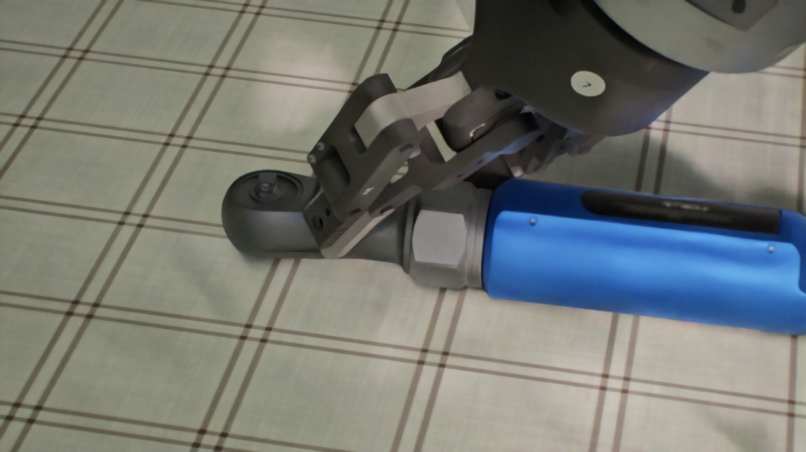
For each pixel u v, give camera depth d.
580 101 0.651
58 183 0.831
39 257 0.785
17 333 0.743
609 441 0.703
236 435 0.698
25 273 0.776
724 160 0.867
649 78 0.639
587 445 0.700
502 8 0.653
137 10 0.965
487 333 0.754
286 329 0.751
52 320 0.751
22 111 0.880
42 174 0.837
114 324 0.750
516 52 0.652
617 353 0.746
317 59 0.930
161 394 0.715
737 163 0.865
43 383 0.718
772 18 0.595
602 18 0.629
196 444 0.693
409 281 0.781
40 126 0.869
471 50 0.667
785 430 0.712
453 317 0.762
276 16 0.965
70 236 0.798
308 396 0.718
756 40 0.605
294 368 0.731
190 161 0.850
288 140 0.867
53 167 0.842
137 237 0.800
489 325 0.758
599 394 0.725
